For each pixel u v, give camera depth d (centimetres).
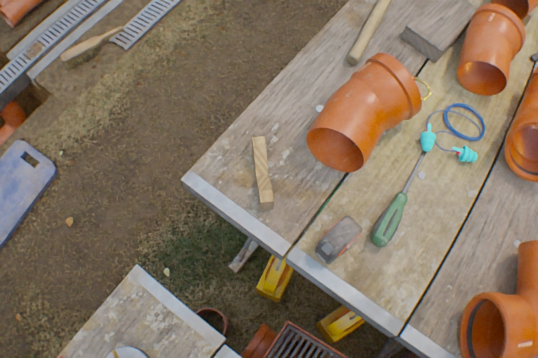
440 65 85.9
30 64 186.0
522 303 54.3
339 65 85.6
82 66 184.2
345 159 75.2
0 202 152.6
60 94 177.8
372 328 136.6
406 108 70.6
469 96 82.6
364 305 65.5
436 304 65.3
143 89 177.9
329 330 118.3
